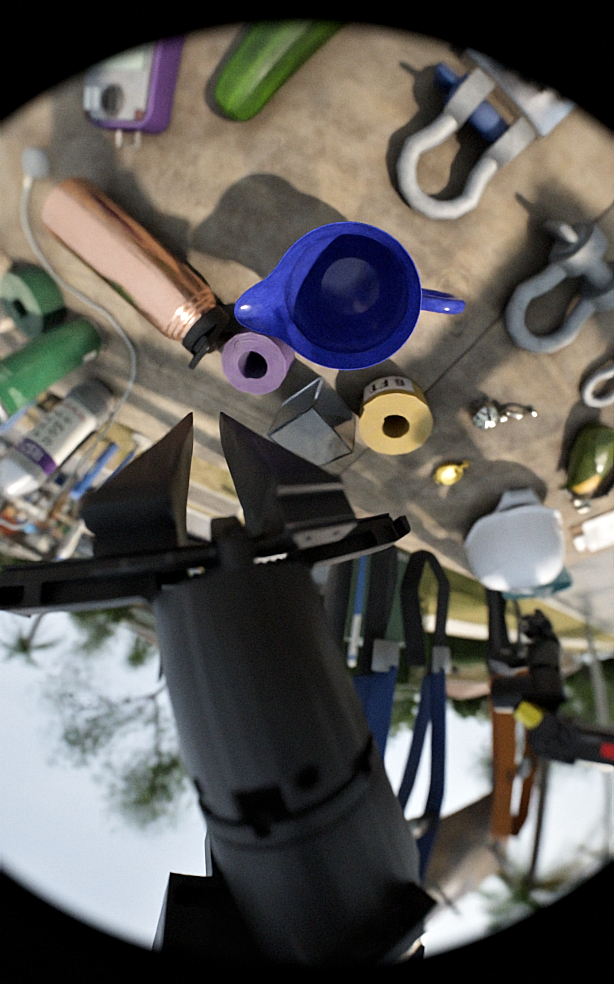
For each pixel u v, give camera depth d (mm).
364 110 62
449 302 113
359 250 150
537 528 288
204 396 338
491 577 344
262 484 87
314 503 82
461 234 121
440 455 336
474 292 157
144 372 312
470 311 173
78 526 1077
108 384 339
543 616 310
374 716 259
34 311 183
